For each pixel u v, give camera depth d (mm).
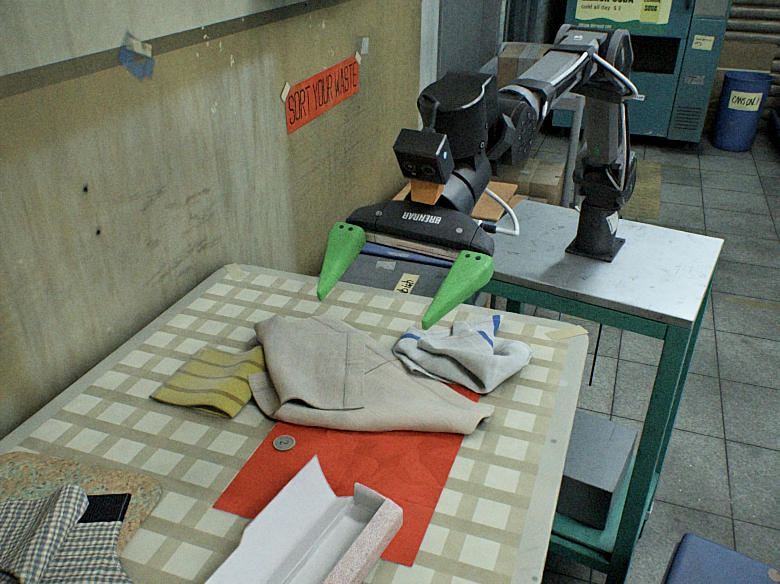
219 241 1162
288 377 831
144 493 704
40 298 814
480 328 976
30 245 786
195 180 1066
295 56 1298
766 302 2558
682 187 3608
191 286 1107
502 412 830
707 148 4203
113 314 941
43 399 847
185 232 1065
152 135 952
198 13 1001
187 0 972
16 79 730
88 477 723
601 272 1127
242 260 1246
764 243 3012
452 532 670
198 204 1085
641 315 1035
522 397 856
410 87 1974
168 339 961
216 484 722
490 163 702
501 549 653
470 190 652
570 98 2202
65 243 836
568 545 1316
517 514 691
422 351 914
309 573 624
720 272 2766
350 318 1016
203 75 1038
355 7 1517
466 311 1037
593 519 1328
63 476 724
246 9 1116
